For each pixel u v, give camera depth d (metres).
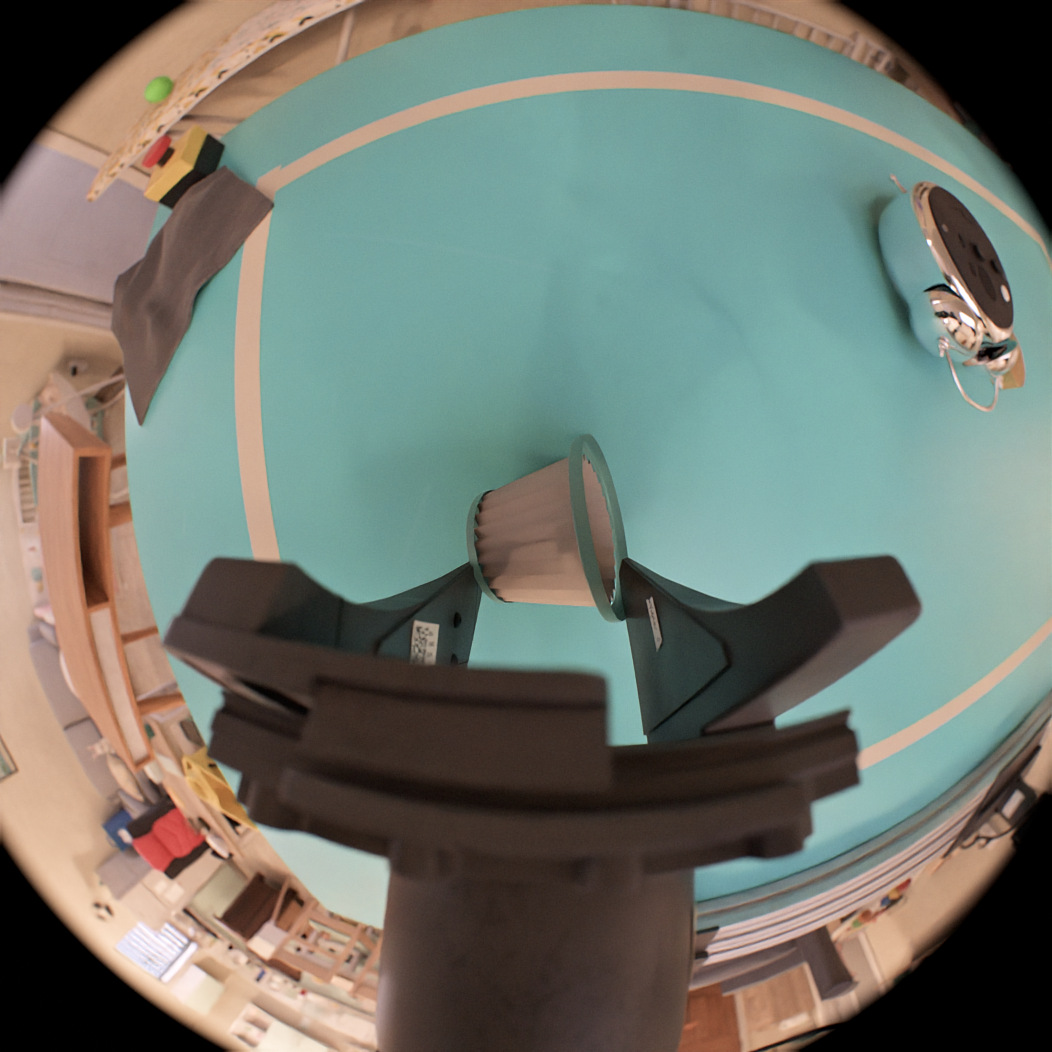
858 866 0.143
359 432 0.191
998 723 0.118
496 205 0.163
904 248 0.094
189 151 0.144
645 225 0.153
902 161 0.089
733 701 0.054
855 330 0.138
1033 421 0.092
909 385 0.133
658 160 0.143
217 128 0.378
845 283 0.134
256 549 0.214
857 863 0.150
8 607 0.930
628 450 0.171
